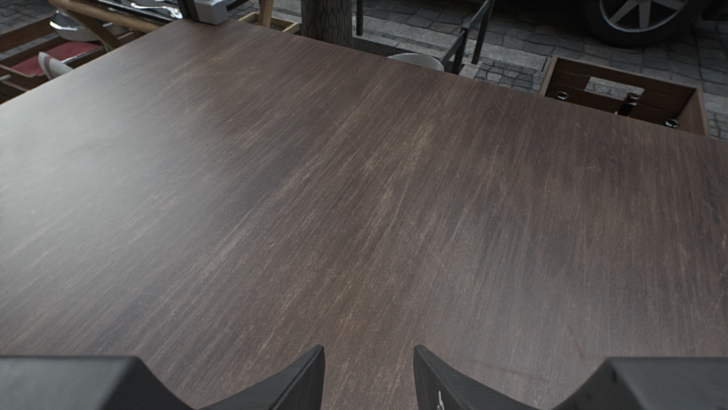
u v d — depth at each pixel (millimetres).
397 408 197
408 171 320
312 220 281
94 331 221
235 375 206
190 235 270
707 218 290
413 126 363
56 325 223
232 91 398
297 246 265
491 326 228
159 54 450
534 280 250
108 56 444
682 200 303
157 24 843
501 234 276
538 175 320
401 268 255
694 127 739
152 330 222
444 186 308
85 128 351
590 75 873
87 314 228
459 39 1506
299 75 423
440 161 329
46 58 1221
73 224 274
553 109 387
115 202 290
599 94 891
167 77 415
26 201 288
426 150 339
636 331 228
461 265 257
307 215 285
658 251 268
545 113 382
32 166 315
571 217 288
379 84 414
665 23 2071
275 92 399
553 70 902
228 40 478
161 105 378
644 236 277
